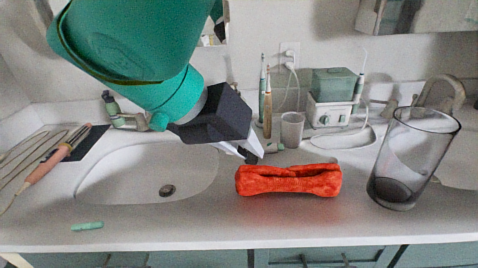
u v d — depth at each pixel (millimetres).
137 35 115
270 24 729
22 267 713
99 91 867
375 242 445
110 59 133
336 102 699
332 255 532
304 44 763
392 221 461
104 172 767
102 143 783
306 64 802
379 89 830
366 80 832
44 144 803
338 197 522
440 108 795
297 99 857
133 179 847
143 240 461
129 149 819
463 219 453
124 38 116
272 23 727
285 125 648
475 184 728
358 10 697
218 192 559
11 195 595
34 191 603
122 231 482
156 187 817
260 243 450
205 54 785
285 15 714
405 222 457
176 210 520
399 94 840
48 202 566
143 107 234
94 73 170
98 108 886
